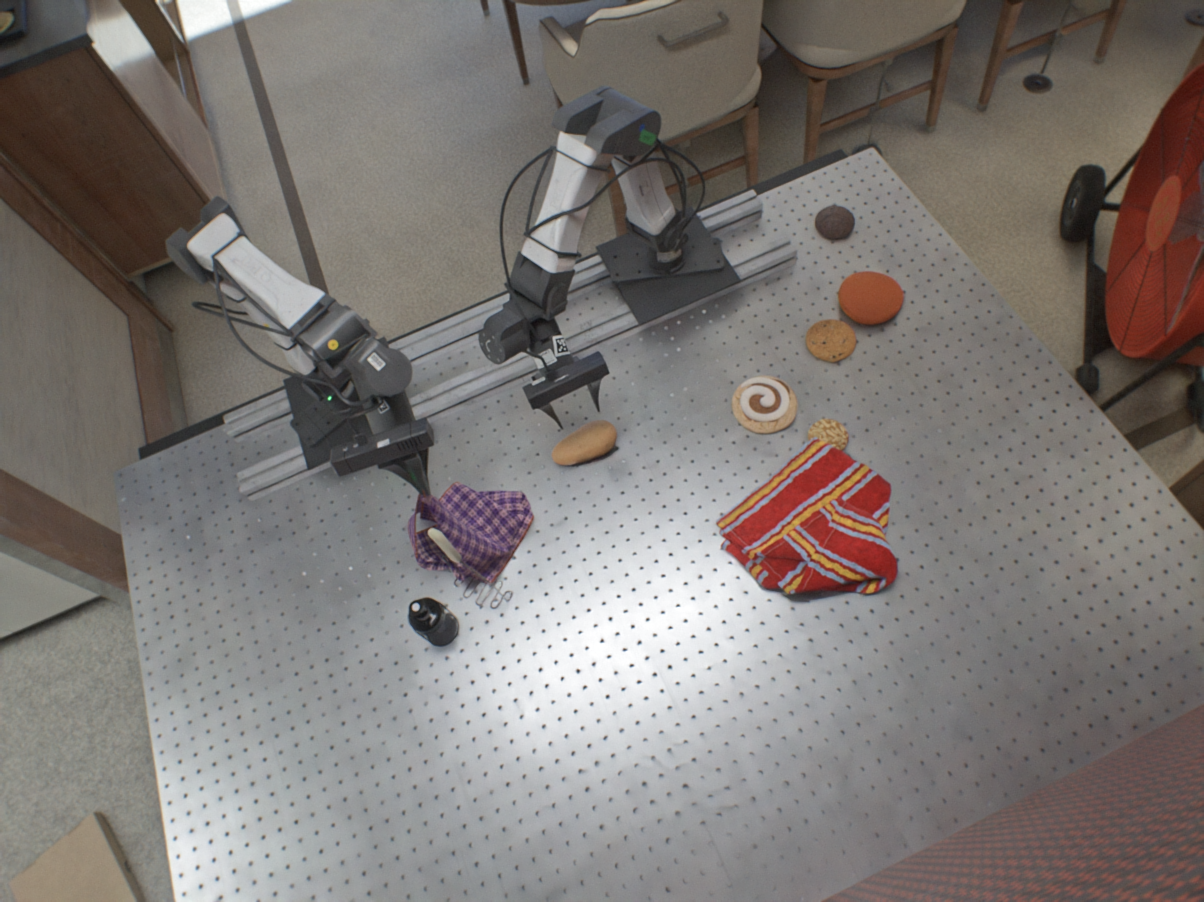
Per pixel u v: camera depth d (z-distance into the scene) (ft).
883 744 3.649
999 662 3.742
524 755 3.823
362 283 8.504
